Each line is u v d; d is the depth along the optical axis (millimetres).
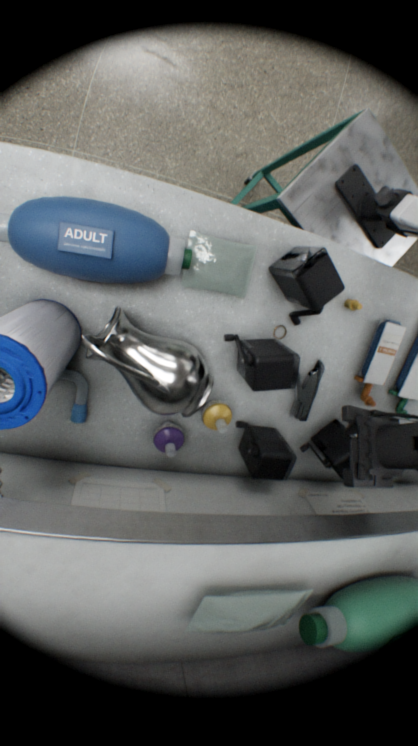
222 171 1293
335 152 588
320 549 296
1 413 340
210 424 616
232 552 266
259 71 1156
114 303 548
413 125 1362
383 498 826
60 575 235
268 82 1182
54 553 225
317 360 686
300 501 731
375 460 354
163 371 475
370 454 352
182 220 521
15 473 566
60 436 621
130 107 1124
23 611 247
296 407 722
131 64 1055
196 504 635
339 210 636
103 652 300
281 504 704
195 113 1182
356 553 317
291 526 286
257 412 704
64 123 1094
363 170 613
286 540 268
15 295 506
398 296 670
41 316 424
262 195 1365
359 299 651
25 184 447
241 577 285
